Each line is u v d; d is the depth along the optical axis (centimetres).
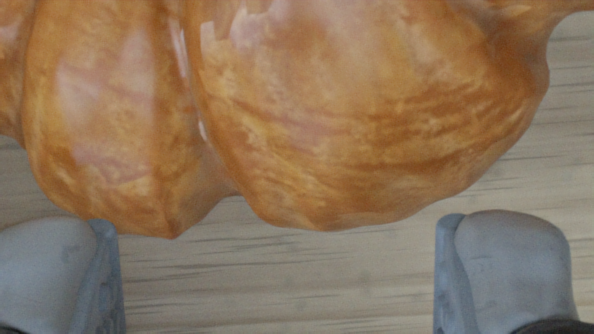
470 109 23.7
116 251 17.2
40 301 15.9
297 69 22.9
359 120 23.1
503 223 16.8
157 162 24.2
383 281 30.2
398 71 23.0
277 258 30.1
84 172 24.4
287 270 30.2
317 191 24.0
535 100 24.7
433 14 22.9
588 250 29.8
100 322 16.5
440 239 17.0
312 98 23.0
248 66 23.1
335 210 24.4
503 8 23.6
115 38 23.8
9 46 25.1
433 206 29.5
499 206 29.5
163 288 30.5
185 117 24.3
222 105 23.6
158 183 24.4
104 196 24.6
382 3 22.7
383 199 24.1
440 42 23.1
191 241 30.1
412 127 23.3
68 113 24.0
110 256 17.1
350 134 23.2
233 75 23.2
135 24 23.8
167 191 24.6
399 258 30.0
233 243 30.0
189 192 25.0
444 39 23.1
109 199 24.6
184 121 24.3
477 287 16.0
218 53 23.2
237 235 30.0
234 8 23.0
